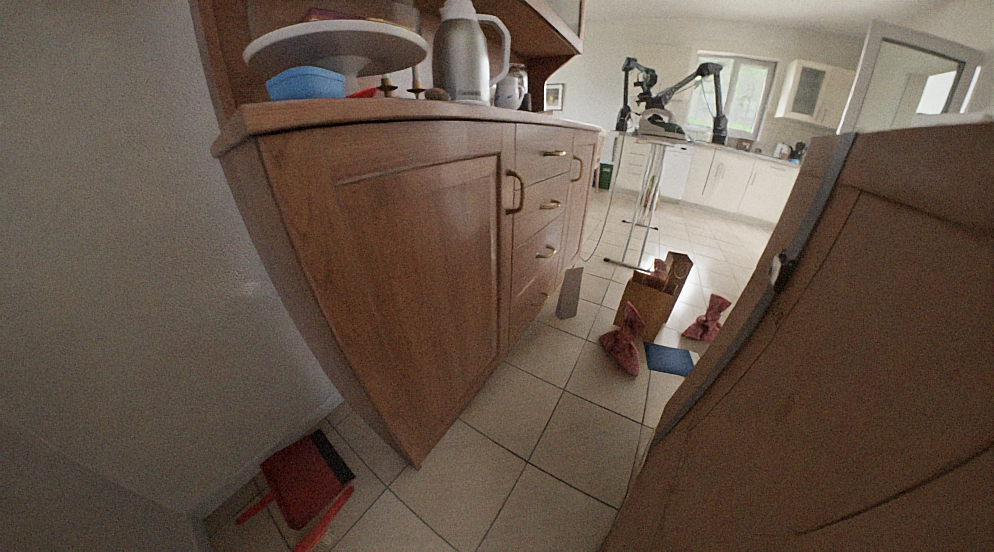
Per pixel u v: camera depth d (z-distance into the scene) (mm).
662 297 962
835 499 80
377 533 504
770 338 260
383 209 319
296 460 632
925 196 73
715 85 1202
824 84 1624
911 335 72
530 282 917
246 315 511
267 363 581
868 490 64
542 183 745
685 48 2328
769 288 303
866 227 130
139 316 312
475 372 736
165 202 317
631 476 619
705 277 1553
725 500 186
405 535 507
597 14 2683
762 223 2640
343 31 227
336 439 713
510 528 530
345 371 421
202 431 442
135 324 306
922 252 74
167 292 353
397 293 386
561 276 1324
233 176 328
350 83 344
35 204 140
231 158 286
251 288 510
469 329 625
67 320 202
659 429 601
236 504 490
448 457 692
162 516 323
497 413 820
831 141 205
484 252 577
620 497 573
